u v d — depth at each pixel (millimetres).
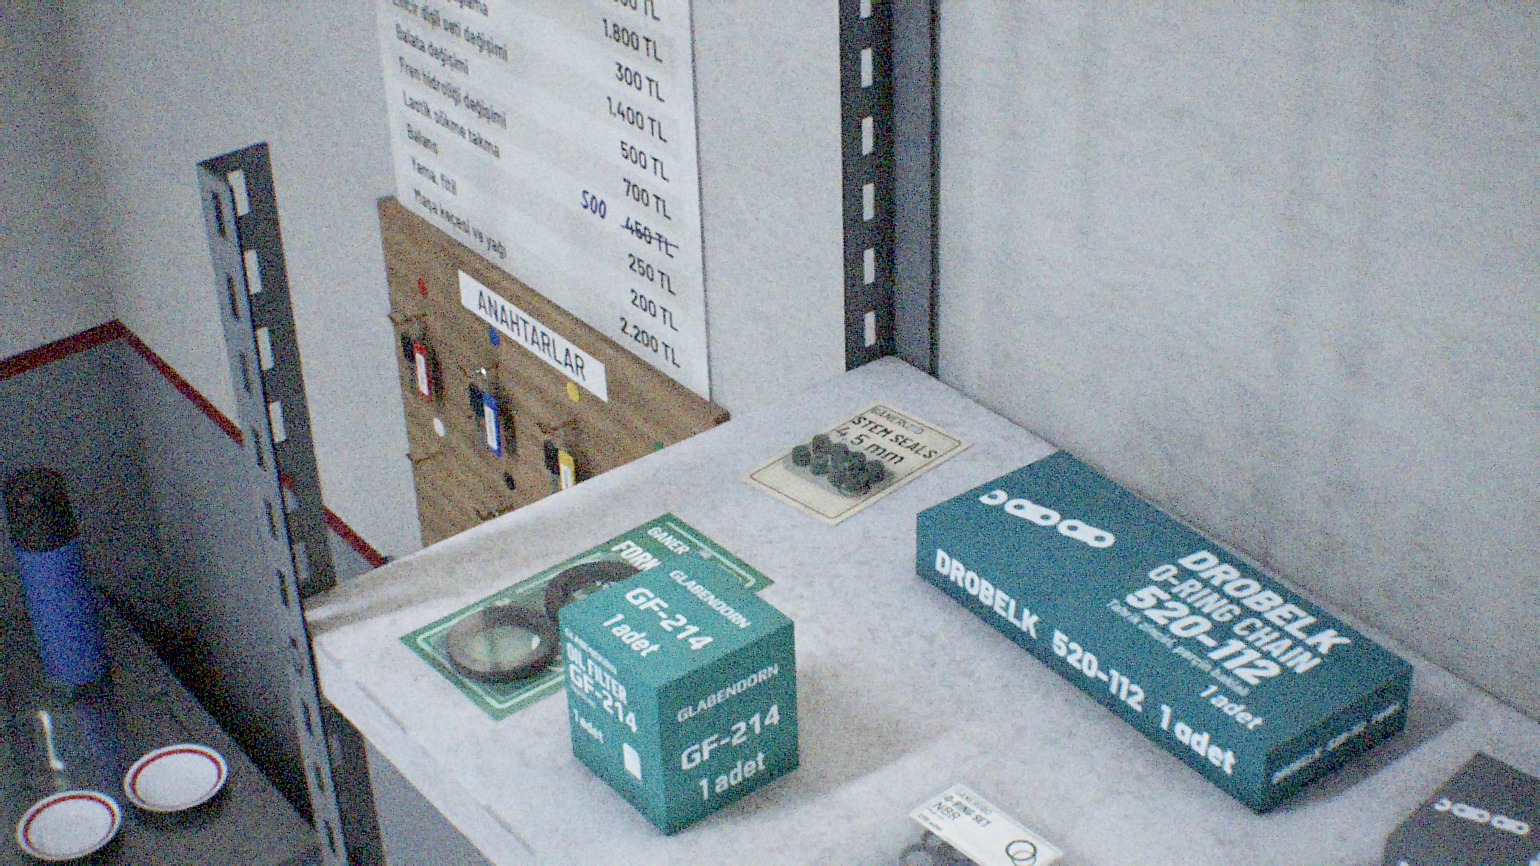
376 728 1032
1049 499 1083
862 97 1195
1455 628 1012
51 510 2316
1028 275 1177
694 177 1403
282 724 2530
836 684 1021
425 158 1705
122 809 2261
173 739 2361
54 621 2375
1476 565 989
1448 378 965
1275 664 963
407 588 1096
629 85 1427
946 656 1036
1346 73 952
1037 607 1017
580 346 1581
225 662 2631
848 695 1013
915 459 1185
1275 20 975
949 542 1061
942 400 1240
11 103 2323
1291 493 1072
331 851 1152
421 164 1714
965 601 1066
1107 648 982
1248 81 1001
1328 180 983
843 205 1222
